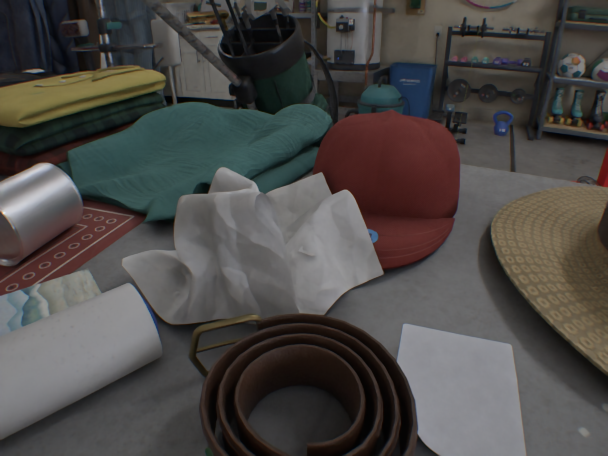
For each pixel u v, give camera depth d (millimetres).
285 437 202
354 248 319
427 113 3734
